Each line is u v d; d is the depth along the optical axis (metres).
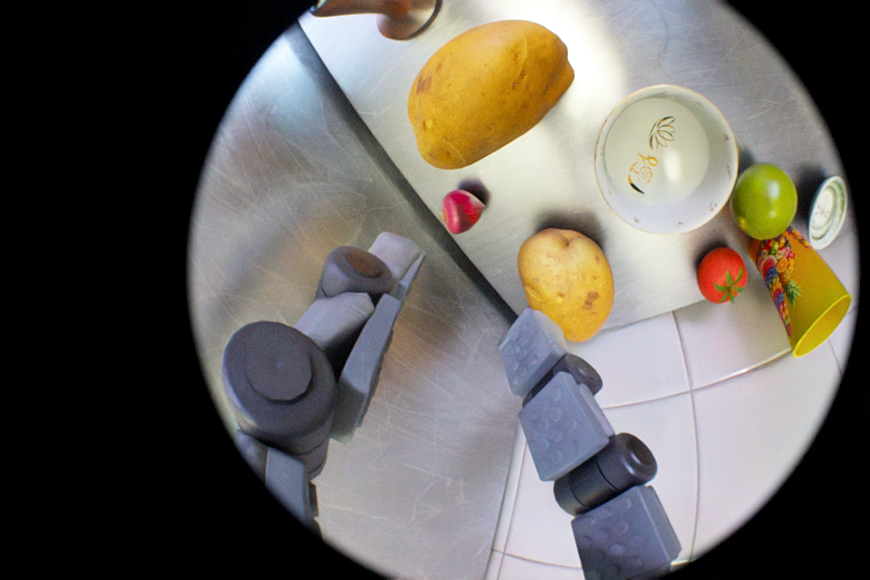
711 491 0.111
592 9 0.098
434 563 0.088
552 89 0.112
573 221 0.218
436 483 0.145
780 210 0.106
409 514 0.109
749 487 0.085
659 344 0.270
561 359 0.059
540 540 0.150
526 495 0.204
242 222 0.081
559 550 0.132
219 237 0.063
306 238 0.127
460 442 0.187
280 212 0.110
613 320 0.295
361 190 0.179
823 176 0.103
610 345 0.311
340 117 0.163
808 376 0.110
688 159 0.145
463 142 0.121
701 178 0.145
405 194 0.226
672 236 0.207
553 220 0.220
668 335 0.271
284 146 0.111
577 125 0.163
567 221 0.219
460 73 0.090
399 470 0.127
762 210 0.117
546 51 0.089
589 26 0.108
